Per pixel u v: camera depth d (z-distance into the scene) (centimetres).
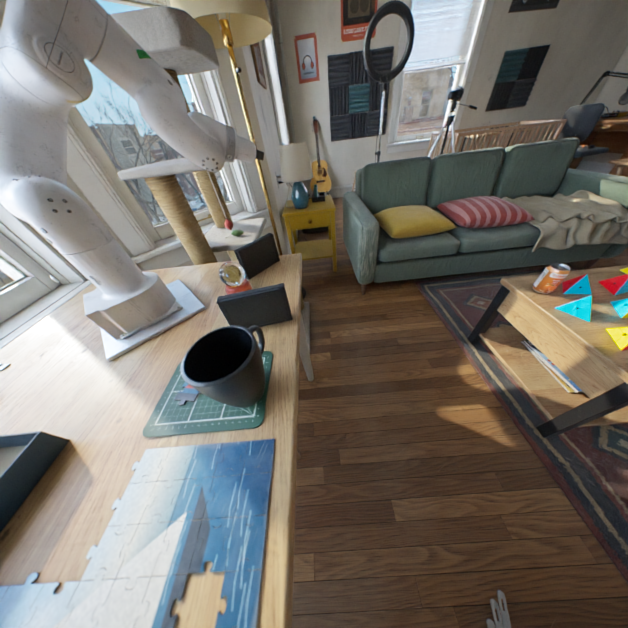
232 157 52.7
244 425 28.2
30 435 26.9
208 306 49.9
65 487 25.1
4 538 22.2
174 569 19.2
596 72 294.3
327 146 337.3
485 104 311.8
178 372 35.9
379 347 123.6
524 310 85.9
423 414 93.7
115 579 19.1
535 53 276.9
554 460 76.9
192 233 75.2
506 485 73.6
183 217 71.0
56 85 28.9
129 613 17.6
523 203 140.6
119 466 26.2
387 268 141.1
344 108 304.2
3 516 22.9
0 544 21.9
